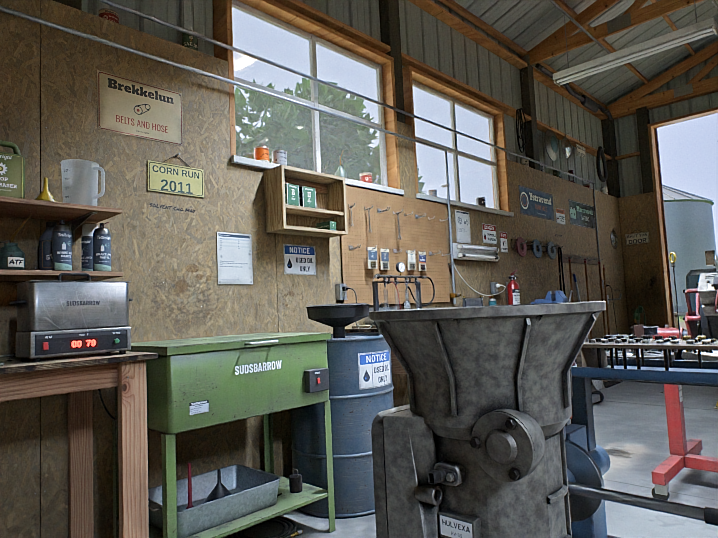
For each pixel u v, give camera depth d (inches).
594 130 294.02
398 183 155.38
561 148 258.46
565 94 262.79
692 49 270.10
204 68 111.53
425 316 31.30
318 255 130.17
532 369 31.81
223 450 106.98
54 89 90.01
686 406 189.34
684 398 204.03
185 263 104.55
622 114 296.46
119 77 98.19
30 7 88.44
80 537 85.58
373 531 95.39
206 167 109.81
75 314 71.51
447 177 170.09
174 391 76.28
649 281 283.50
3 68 84.81
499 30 217.70
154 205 101.00
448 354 32.05
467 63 200.88
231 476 100.61
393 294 148.04
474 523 32.02
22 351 69.60
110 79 96.96
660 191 288.62
